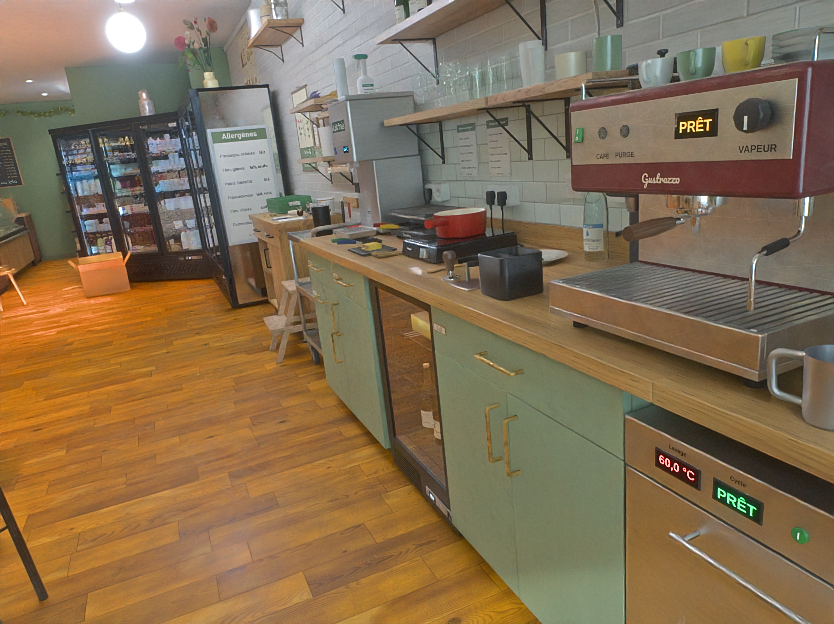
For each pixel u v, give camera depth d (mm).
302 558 2040
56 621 1867
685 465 946
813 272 966
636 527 1093
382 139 2789
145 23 5967
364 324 2420
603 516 1189
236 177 5400
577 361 1112
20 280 9036
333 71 3950
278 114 5652
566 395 1219
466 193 2647
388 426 2454
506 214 2385
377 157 2798
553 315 1338
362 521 2210
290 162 5610
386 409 2430
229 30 6674
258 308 5654
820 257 951
